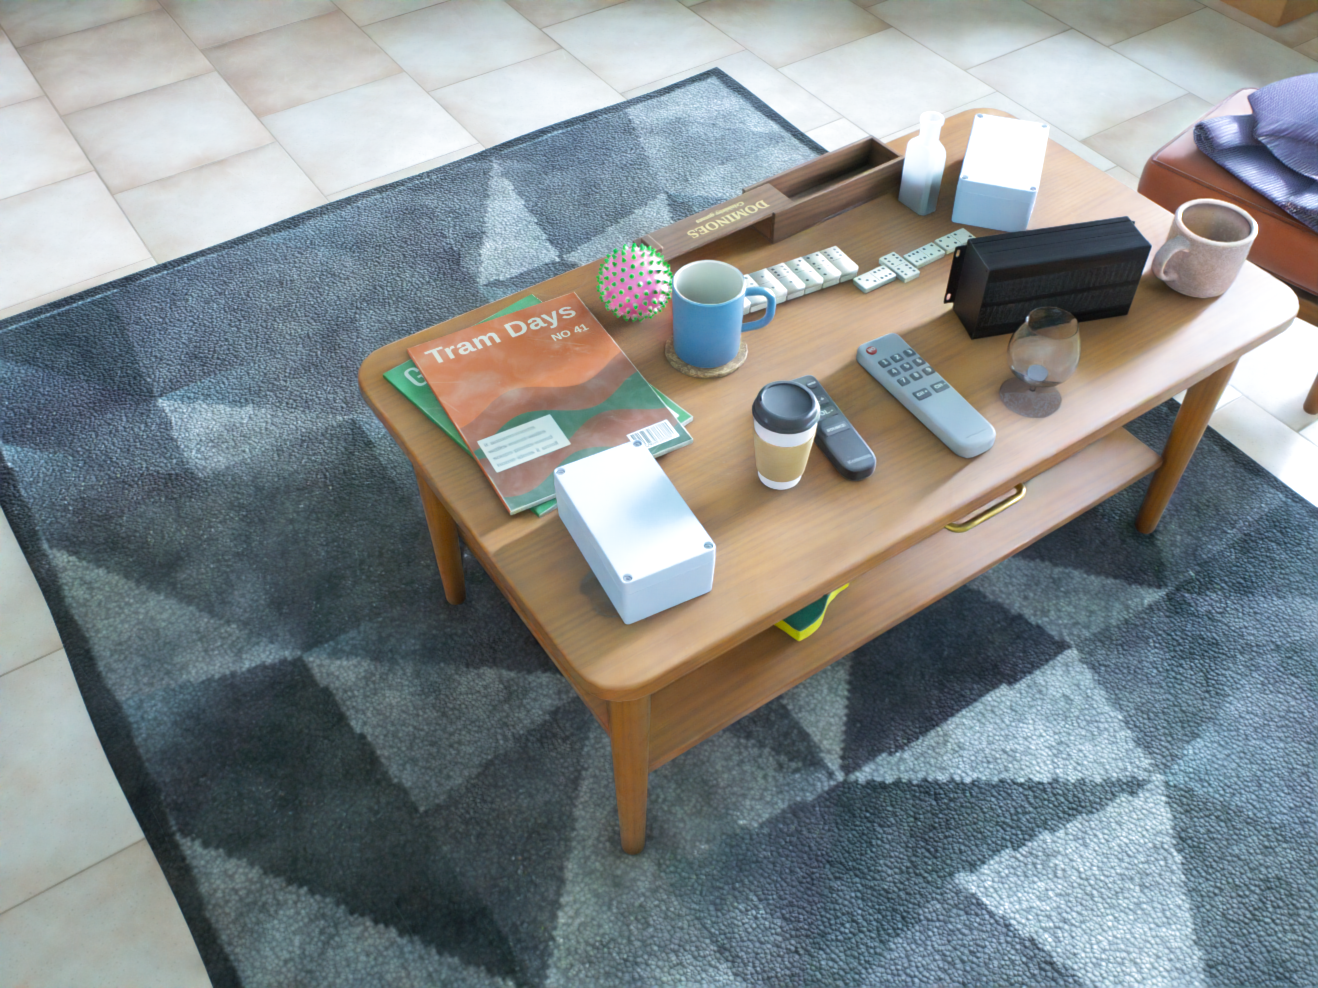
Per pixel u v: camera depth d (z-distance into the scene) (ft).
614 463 3.960
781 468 4.057
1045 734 5.137
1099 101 8.448
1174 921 4.606
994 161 5.104
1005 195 5.012
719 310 4.333
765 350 4.641
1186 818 4.883
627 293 4.569
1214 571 5.710
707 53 8.866
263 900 4.651
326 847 4.795
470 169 7.860
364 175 7.844
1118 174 7.871
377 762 5.043
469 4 9.343
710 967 4.489
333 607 5.562
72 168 7.889
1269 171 5.994
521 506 4.068
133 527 5.874
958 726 5.162
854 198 5.199
